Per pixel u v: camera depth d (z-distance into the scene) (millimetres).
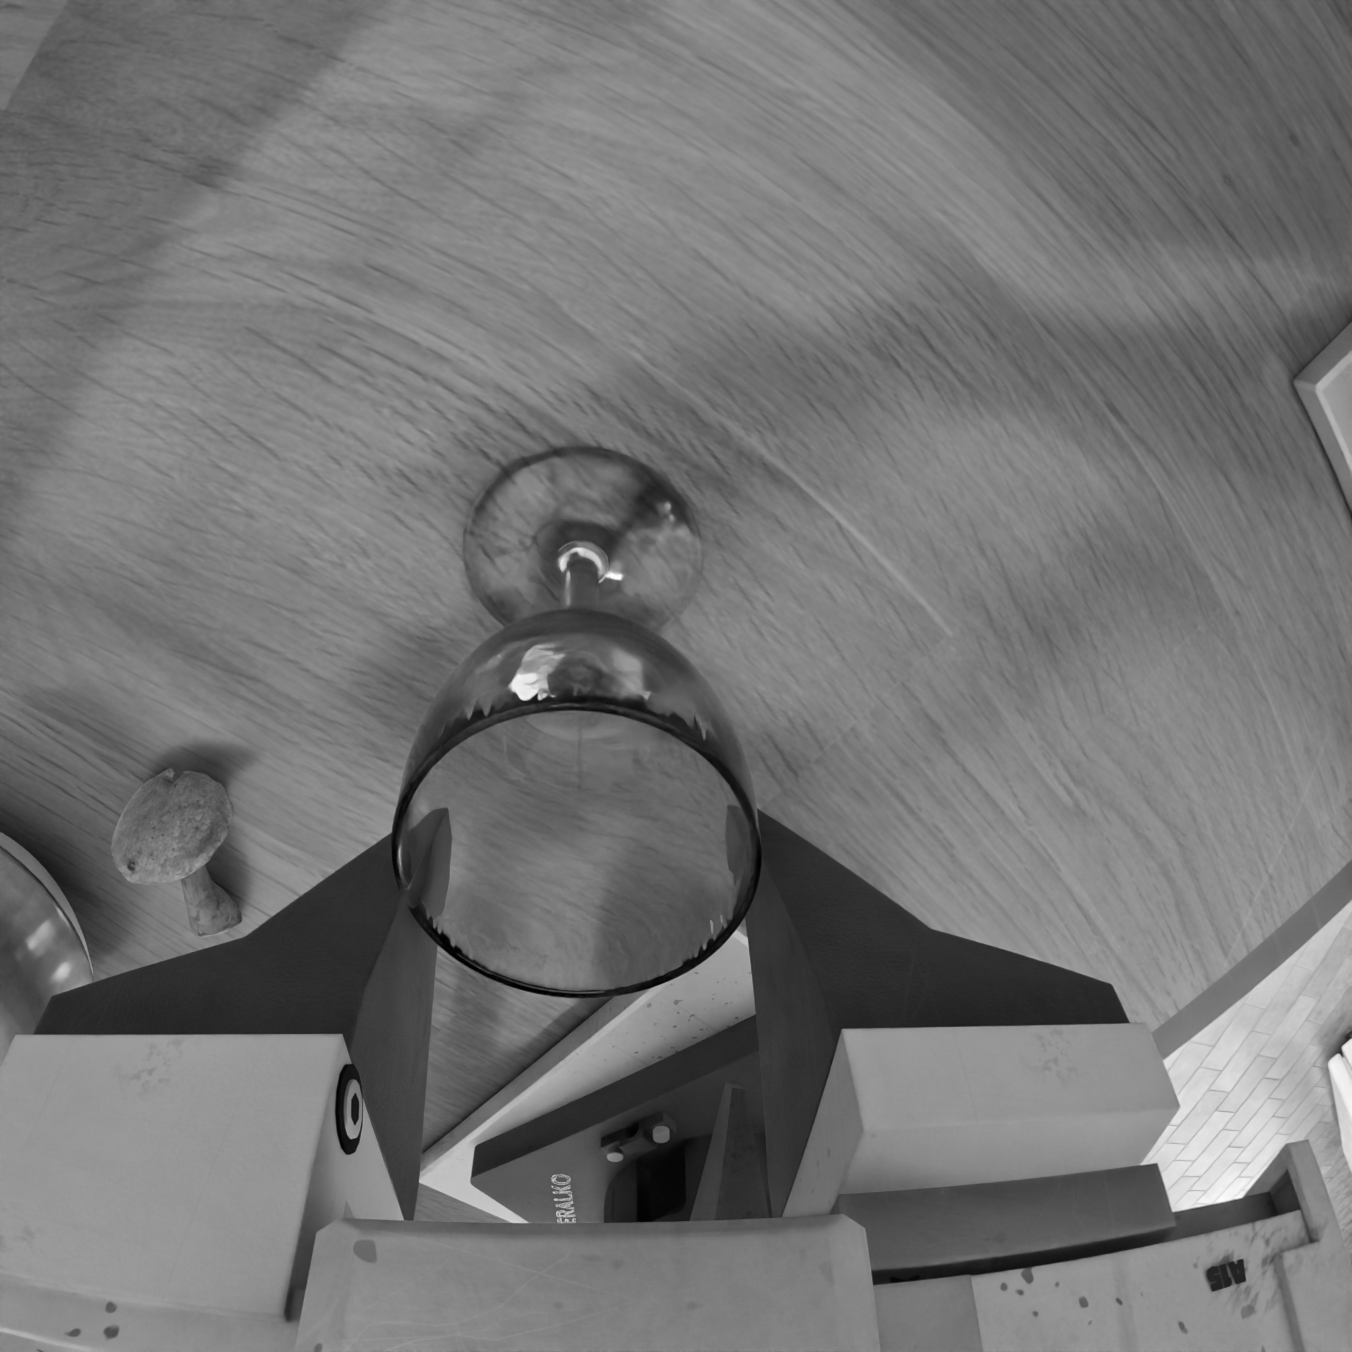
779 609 194
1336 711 156
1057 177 78
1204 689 173
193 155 106
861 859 245
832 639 197
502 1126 334
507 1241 51
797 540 179
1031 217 91
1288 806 189
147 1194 70
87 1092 78
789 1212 95
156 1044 82
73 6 60
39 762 247
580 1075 309
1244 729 177
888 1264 69
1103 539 153
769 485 169
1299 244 55
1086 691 188
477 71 90
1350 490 97
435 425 168
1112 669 180
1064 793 214
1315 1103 1508
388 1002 98
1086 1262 66
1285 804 189
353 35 81
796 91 83
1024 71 57
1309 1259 55
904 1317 57
